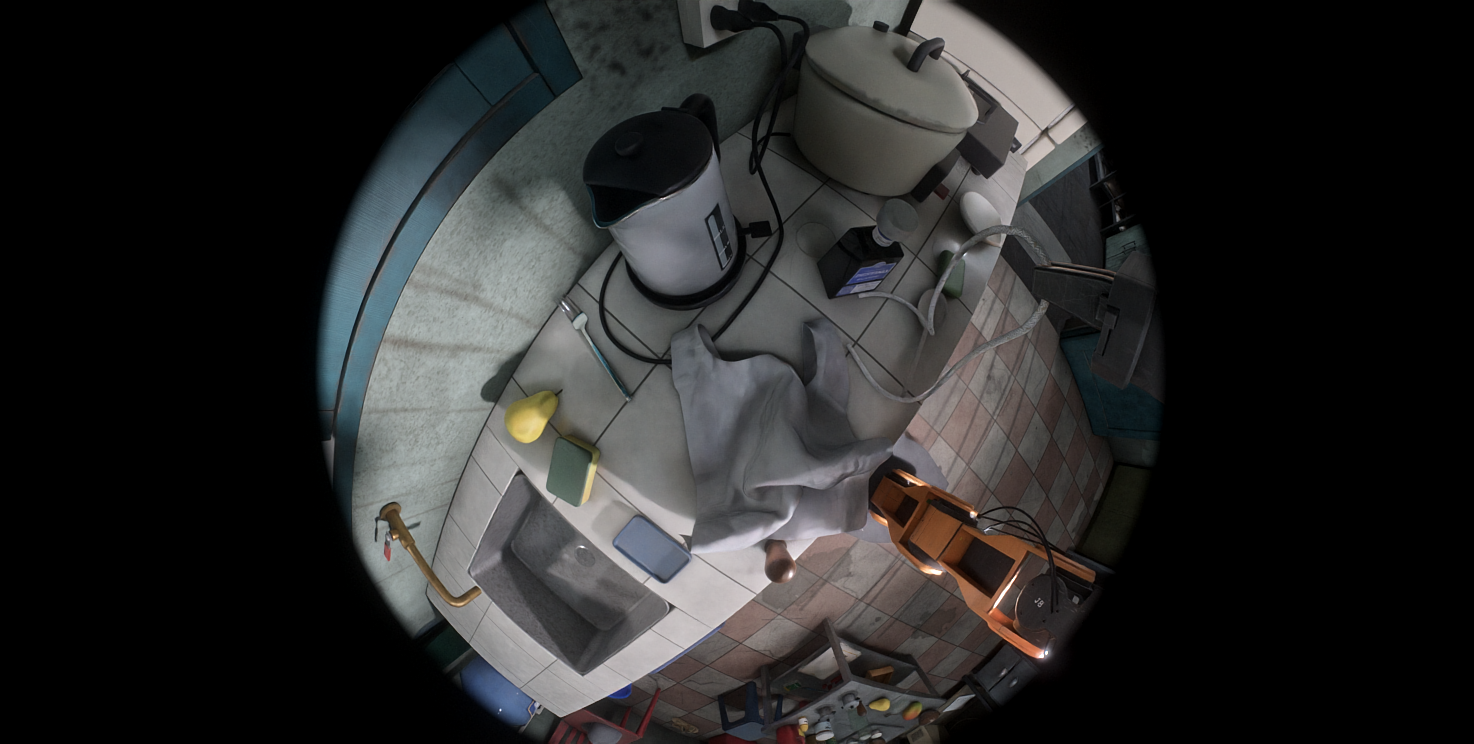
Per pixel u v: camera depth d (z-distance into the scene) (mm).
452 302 224
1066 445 1167
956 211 419
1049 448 1168
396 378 186
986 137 346
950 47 335
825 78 232
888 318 405
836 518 374
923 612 1111
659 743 871
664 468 391
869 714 647
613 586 532
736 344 402
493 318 300
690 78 261
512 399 397
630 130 190
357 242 84
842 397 391
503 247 248
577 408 396
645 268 299
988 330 1214
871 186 367
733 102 358
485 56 79
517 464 390
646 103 253
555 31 102
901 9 309
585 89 180
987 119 333
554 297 390
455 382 288
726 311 405
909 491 694
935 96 196
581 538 541
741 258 389
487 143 145
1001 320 1218
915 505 683
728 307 405
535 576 524
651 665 363
